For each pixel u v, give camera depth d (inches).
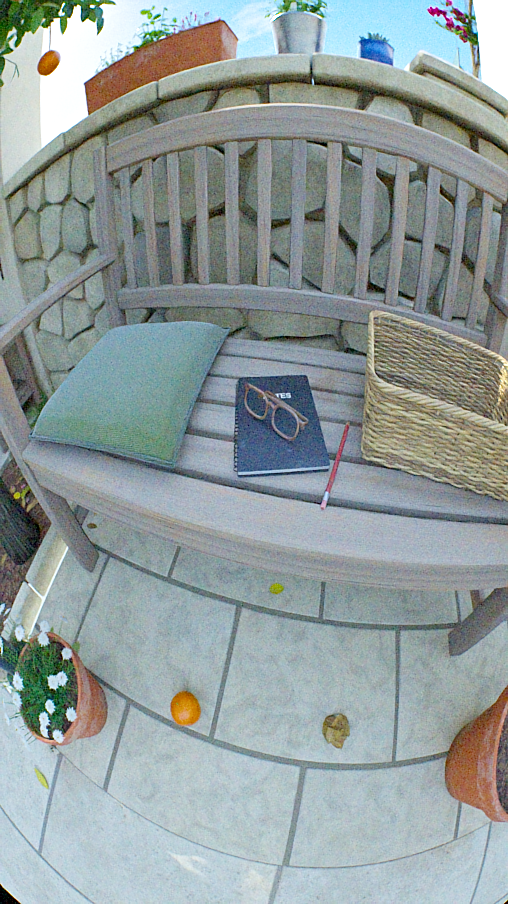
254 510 15.12
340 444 17.90
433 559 12.55
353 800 13.96
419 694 19.51
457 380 19.52
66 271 35.00
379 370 22.27
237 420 19.80
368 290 30.24
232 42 19.82
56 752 13.80
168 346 21.49
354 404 20.97
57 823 8.00
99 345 23.22
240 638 25.16
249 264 30.99
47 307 18.85
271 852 11.15
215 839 11.90
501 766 7.16
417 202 22.45
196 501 15.49
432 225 19.15
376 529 14.05
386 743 17.09
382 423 14.88
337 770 16.22
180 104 20.98
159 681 21.68
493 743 8.45
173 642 24.45
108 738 16.82
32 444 18.44
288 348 26.55
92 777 13.52
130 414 16.57
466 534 13.14
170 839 11.24
